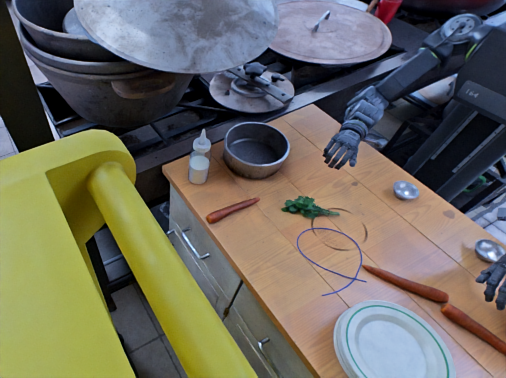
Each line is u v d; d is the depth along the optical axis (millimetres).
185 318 381
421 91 2315
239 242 849
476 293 742
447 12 1482
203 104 1462
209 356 355
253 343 950
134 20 717
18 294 373
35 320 354
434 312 722
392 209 887
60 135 1210
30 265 394
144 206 493
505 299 602
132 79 888
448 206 883
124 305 1680
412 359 634
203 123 1340
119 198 490
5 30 568
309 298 754
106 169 526
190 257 1162
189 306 388
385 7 1501
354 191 928
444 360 621
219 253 913
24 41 955
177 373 1482
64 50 883
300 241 842
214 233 869
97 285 850
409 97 2304
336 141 833
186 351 369
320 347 691
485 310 719
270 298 759
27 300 368
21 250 407
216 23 727
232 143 1059
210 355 355
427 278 768
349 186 939
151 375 1482
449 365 614
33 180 477
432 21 1970
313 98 1262
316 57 1305
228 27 730
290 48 1352
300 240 844
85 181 542
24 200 455
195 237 1041
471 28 973
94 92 958
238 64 713
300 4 1580
